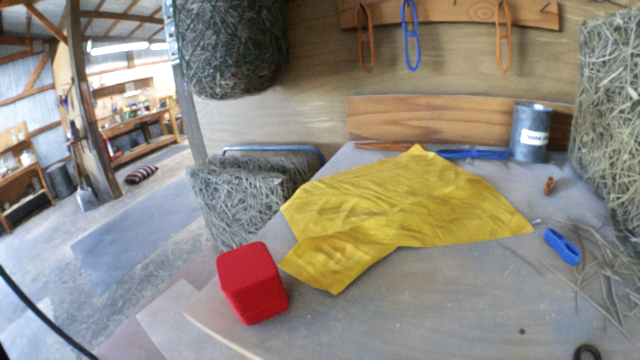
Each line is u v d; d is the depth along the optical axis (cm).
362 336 18.1
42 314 25.0
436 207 33.6
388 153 59.8
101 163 208.4
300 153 87.1
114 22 285.1
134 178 270.0
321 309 21.4
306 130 82.1
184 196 219.7
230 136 97.3
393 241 28.5
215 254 84.5
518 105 47.9
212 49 51.3
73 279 102.0
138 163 380.6
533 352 12.0
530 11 38.9
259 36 52.0
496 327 15.6
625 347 6.6
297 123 82.2
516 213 29.4
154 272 119.3
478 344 14.8
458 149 52.8
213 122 97.9
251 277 18.9
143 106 419.0
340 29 63.0
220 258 21.4
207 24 47.1
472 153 49.7
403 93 64.7
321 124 79.0
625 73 16.7
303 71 73.1
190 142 110.4
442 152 56.0
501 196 34.7
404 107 62.7
